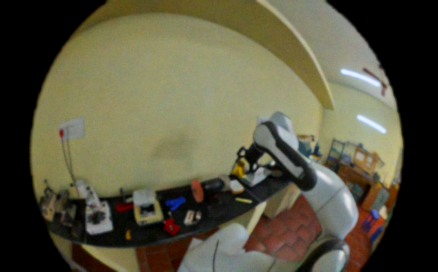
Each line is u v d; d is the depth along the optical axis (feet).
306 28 1.968
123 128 1.748
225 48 2.071
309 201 0.683
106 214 1.318
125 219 1.574
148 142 2.123
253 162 1.768
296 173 0.745
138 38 1.113
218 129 2.858
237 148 3.420
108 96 1.347
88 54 0.571
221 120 2.805
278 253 3.002
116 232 1.224
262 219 4.850
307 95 4.931
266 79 3.025
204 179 3.220
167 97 1.995
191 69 1.980
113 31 0.646
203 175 3.150
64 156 0.937
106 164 1.728
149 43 1.301
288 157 0.816
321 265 0.202
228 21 1.501
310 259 0.304
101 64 0.946
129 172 2.083
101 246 0.794
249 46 2.298
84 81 0.847
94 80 1.009
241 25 1.600
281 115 1.225
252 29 1.683
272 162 4.429
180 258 2.827
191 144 2.644
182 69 1.895
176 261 2.675
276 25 1.236
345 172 5.524
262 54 2.590
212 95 2.443
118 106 1.544
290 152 0.809
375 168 2.803
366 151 3.825
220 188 2.410
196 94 2.261
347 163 5.858
